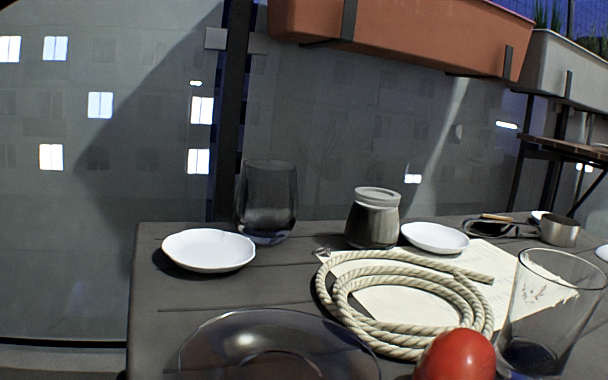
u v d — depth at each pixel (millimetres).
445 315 353
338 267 442
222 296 350
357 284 384
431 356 222
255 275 401
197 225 516
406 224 572
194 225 515
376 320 339
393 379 258
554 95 851
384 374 264
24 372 660
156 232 472
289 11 565
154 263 391
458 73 825
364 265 454
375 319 341
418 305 370
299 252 474
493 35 711
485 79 839
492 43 717
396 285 410
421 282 404
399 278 409
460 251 527
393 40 639
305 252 476
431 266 459
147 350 254
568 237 571
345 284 365
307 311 344
